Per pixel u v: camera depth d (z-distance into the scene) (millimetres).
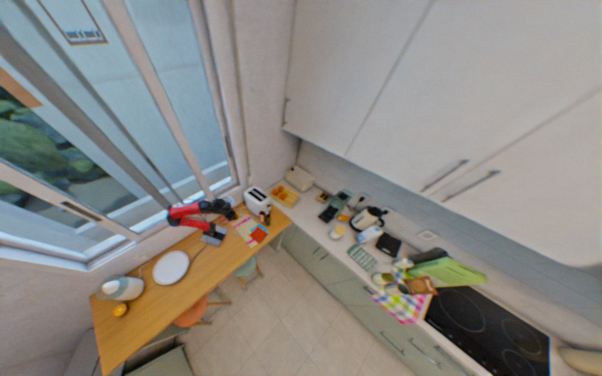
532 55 353
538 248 513
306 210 1328
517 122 413
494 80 403
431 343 906
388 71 534
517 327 835
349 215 1298
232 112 742
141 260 986
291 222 1233
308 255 1515
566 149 385
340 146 820
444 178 586
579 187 401
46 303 751
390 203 1067
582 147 370
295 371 1364
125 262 917
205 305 1105
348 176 1190
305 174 1432
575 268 643
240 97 698
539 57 348
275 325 1563
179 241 1119
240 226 1196
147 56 459
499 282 865
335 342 1485
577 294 679
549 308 773
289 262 1959
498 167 478
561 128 375
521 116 404
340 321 1587
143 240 900
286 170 1541
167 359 1154
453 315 866
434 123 524
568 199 422
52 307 787
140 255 951
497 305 897
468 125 475
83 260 807
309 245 1367
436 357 947
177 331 1354
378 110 615
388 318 1096
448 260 788
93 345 996
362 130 699
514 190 481
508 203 505
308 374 1353
